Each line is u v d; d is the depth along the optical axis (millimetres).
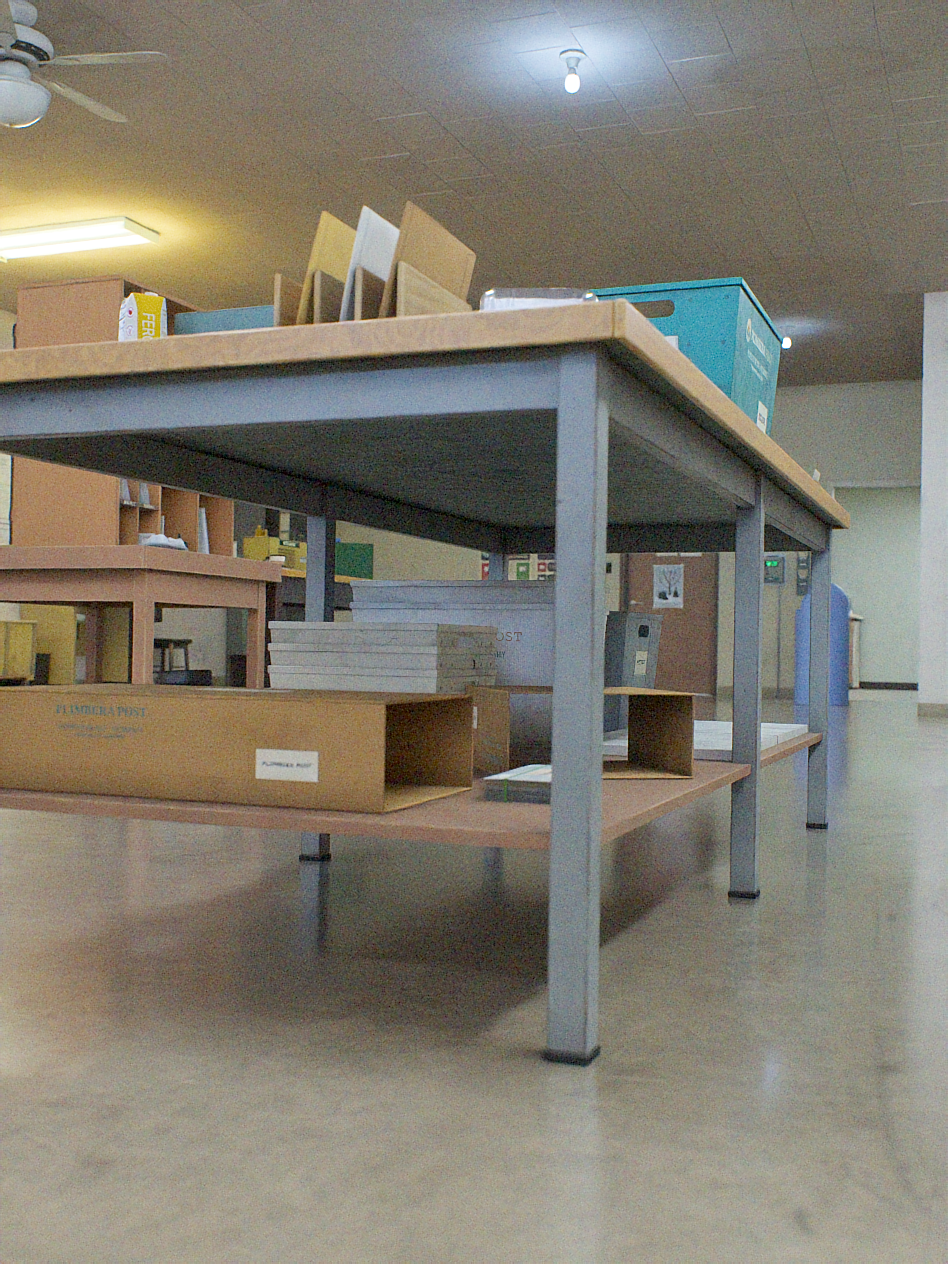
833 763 5314
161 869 2558
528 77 6030
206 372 1595
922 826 3407
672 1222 1020
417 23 5527
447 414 1481
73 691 1729
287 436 2106
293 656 2372
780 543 3389
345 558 7522
